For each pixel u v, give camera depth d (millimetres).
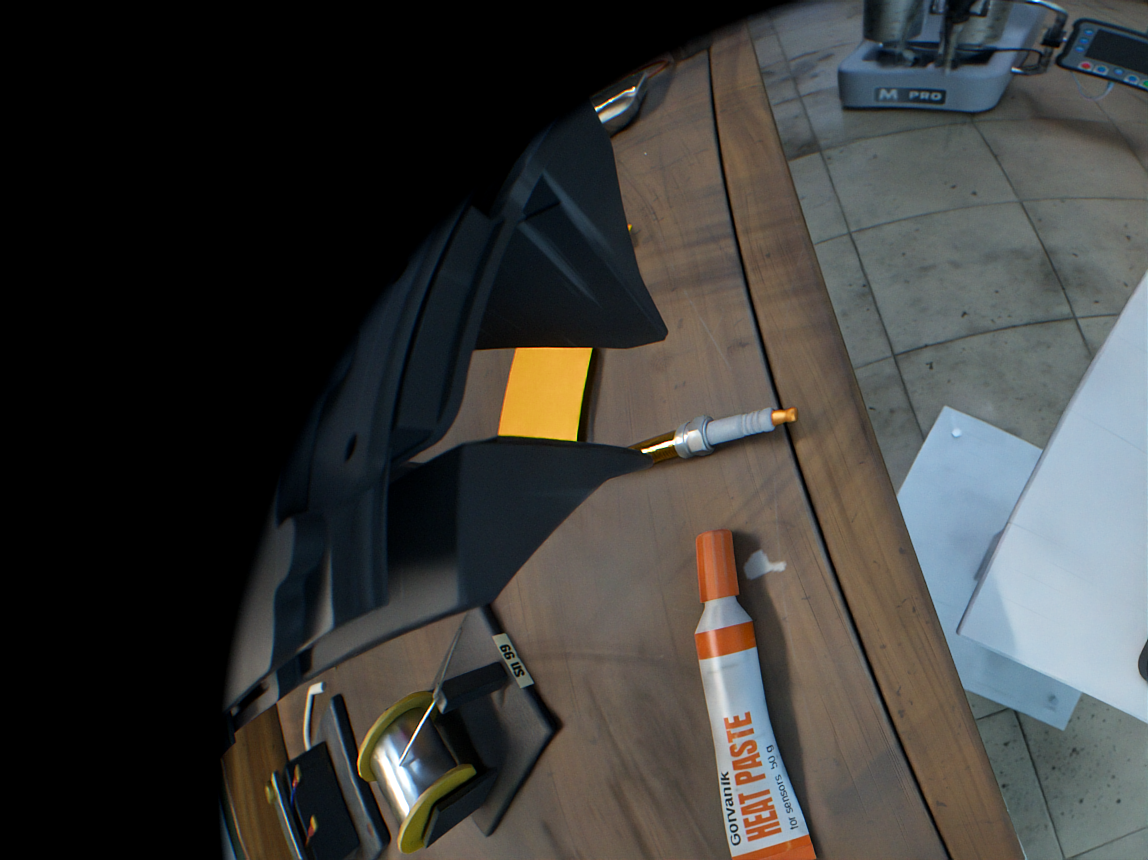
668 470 138
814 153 478
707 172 74
